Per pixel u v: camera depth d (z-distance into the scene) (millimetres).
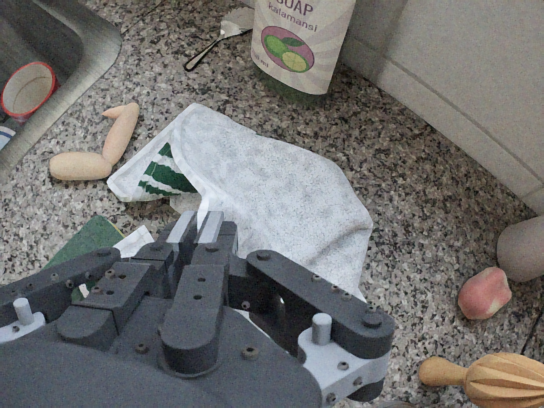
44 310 112
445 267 331
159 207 330
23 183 326
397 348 306
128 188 328
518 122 293
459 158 366
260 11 285
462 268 331
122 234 309
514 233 313
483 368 202
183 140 281
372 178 352
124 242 277
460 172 361
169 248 141
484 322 317
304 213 302
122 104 358
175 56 378
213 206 187
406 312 316
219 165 299
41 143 340
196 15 397
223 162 304
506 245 319
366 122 369
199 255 136
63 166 312
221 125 325
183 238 151
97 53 372
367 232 323
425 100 356
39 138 340
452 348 308
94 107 355
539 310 323
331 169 319
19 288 109
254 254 136
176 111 359
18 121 438
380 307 317
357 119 369
